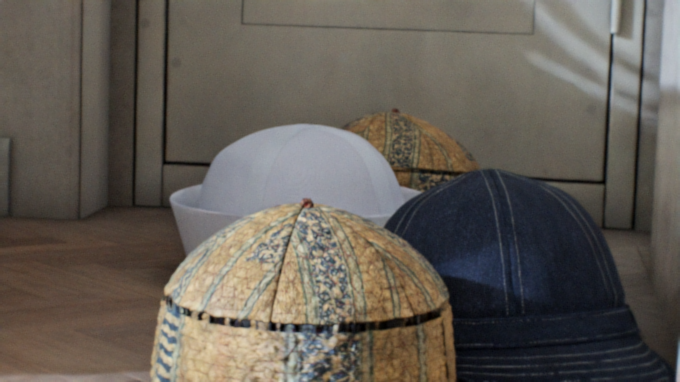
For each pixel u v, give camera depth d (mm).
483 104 1849
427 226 1135
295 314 951
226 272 979
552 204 1141
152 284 1423
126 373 1100
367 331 957
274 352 949
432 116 1857
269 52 1869
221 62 1876
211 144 1889
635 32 1819
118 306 1324
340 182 1398
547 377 1070
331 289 960
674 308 1286
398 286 981
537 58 1836
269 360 950
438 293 1008
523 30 1836
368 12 1853
